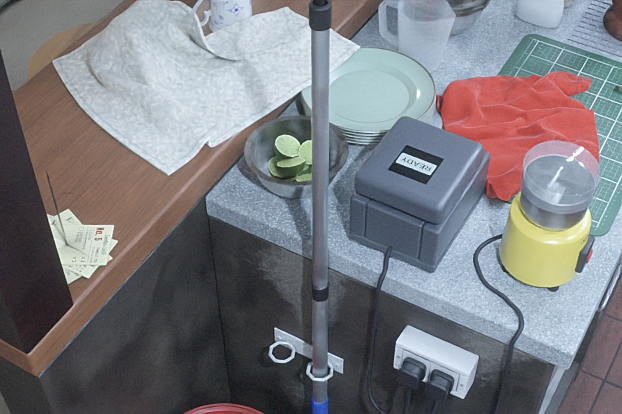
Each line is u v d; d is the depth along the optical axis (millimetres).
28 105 1574
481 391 1450
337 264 1430
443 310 1368
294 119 1530
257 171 1446
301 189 1446
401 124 1405
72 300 1268
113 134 1514
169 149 1488
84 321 1314
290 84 1604
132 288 1403
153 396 1599
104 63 1578
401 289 1388
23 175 1078
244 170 1540
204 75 1617
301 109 1644
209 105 1561
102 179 1448
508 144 1567
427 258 1360
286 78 1611
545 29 1812
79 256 1317
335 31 1716
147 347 1515
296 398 1770
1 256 1095
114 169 1464
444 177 1327
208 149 1494
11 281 1129
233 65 1608
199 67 1630
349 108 1600
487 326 1340
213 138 1497
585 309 1337
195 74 1615
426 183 1318
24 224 1113
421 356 1403
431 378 1396
